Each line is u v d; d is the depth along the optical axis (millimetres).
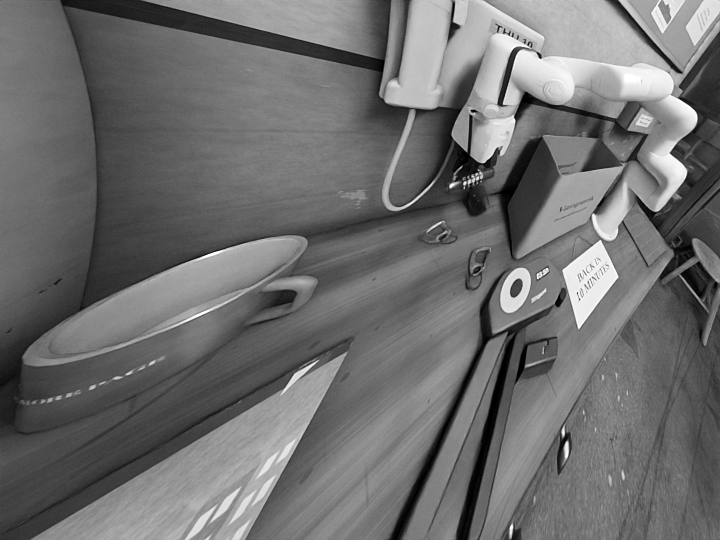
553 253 486
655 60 651
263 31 240
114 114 241
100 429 256
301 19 244
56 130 227
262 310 294
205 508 231
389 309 330
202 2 223
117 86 234
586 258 515
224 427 250
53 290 280
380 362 299
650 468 883
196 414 263
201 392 270
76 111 229
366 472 261
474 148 298
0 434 252
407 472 266
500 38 234
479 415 299
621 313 460
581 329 403
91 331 255
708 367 1242
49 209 246
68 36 214
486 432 294
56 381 234
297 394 265
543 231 447
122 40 223
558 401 333
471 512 256
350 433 269
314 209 351
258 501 235
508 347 344
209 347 277
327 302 321
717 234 1803
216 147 273
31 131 219
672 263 1715
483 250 423
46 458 247
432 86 265
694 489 918
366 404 280
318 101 281
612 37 483
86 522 226
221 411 255
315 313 313
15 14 197
